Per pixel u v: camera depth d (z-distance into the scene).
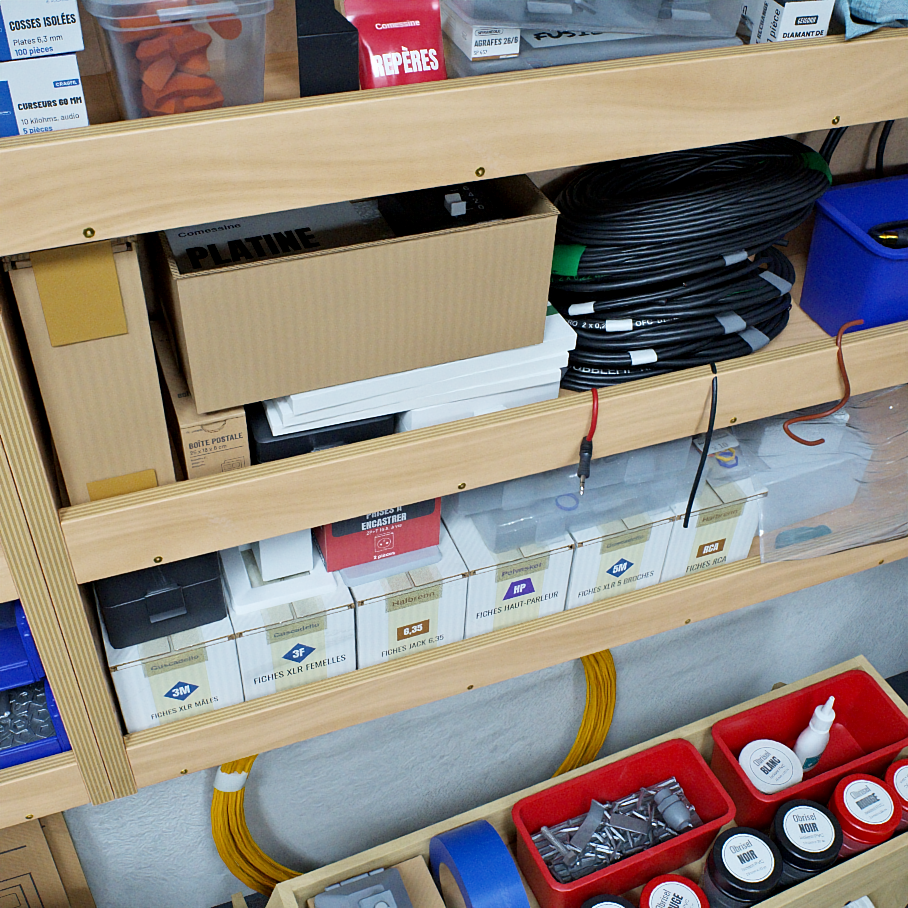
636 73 0.610
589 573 0.935
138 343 0.628
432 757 1.373
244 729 0.865
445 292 0.690
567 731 1.457
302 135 0.560
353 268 0.654
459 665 0.918
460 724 1.347
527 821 1.102
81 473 0.672
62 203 0.536
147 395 0.653
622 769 1.122
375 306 0.677
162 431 0.675
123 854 1.262
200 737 0.851
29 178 0.522
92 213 0.545
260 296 0.642
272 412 0.725
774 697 1.205
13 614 0.854
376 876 1.020
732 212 0.770
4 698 0.843
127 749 0.829
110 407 0.648
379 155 0.584
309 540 0.833
